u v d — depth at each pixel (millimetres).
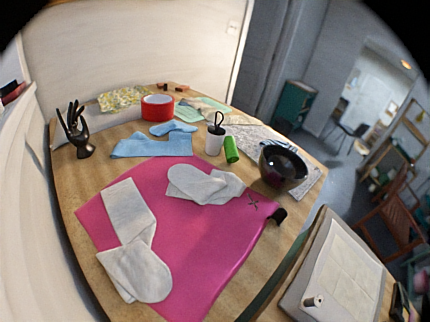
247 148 438
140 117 483
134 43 520
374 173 1703
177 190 316
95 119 461
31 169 211
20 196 140
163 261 232
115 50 488
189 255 244
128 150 366
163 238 255
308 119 2485
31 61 245
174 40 633
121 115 485
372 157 1805
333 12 954
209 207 305
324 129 2999
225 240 268
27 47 191
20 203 135
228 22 704
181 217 284
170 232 264
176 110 536
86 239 227
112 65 535
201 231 273
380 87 2431
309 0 764
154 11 436
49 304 95
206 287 217
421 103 715
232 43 871
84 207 261
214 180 321
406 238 812
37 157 267
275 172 295
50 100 424
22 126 182
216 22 665
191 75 895
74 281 185
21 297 56
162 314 183
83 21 285
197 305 199
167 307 191
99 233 238
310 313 225
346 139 3070
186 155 384
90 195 280
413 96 787
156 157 369
